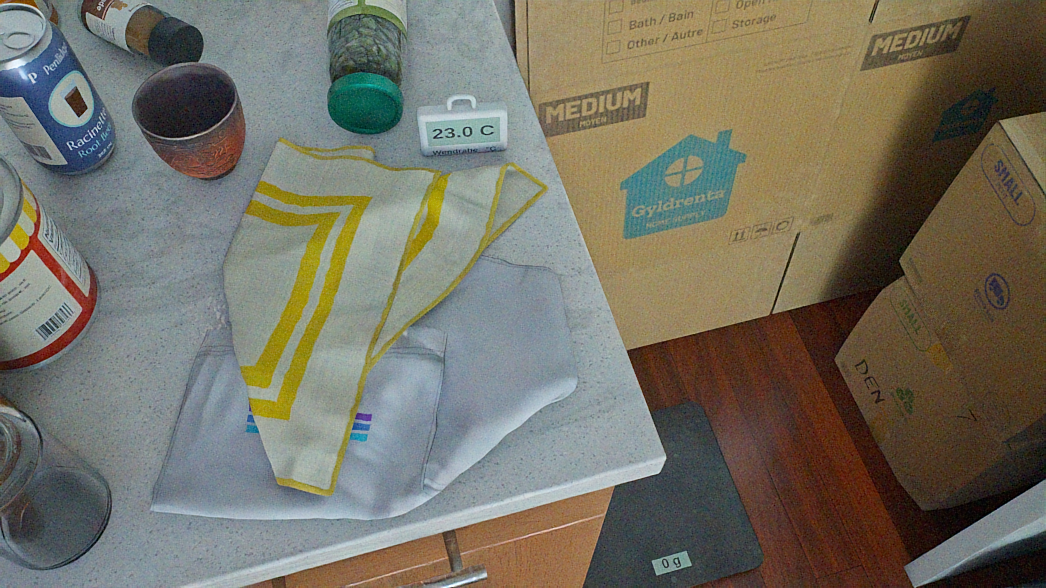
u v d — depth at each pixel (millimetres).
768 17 1100
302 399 560
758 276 1555
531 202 668
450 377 581
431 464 545
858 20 1145
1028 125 1073
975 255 1163
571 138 1170
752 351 1630
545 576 895
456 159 691
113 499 551
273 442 547
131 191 673
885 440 1506
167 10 774
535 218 662
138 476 558
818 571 1427
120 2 716
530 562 825
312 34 760
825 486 1500
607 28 1046
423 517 546
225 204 667
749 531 1436
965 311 1206
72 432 573
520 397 563
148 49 709
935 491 1397
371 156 680
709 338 1644
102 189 674
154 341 607
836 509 1480
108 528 542
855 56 1195
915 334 1344
